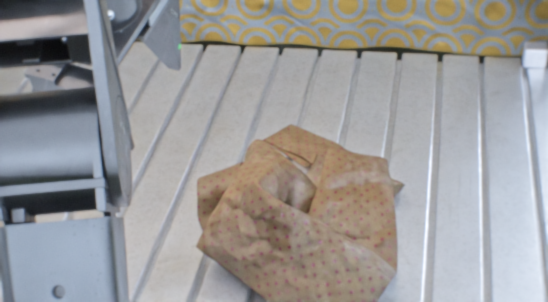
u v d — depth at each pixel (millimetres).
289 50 1328
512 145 1100
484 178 1068
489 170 1060
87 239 447
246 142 1145
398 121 1156
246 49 1337
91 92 459
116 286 454
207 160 1105
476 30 1267
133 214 1024
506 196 1018
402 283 910
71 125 445
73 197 453
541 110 1161
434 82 1232
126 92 1251
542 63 1245
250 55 1321
